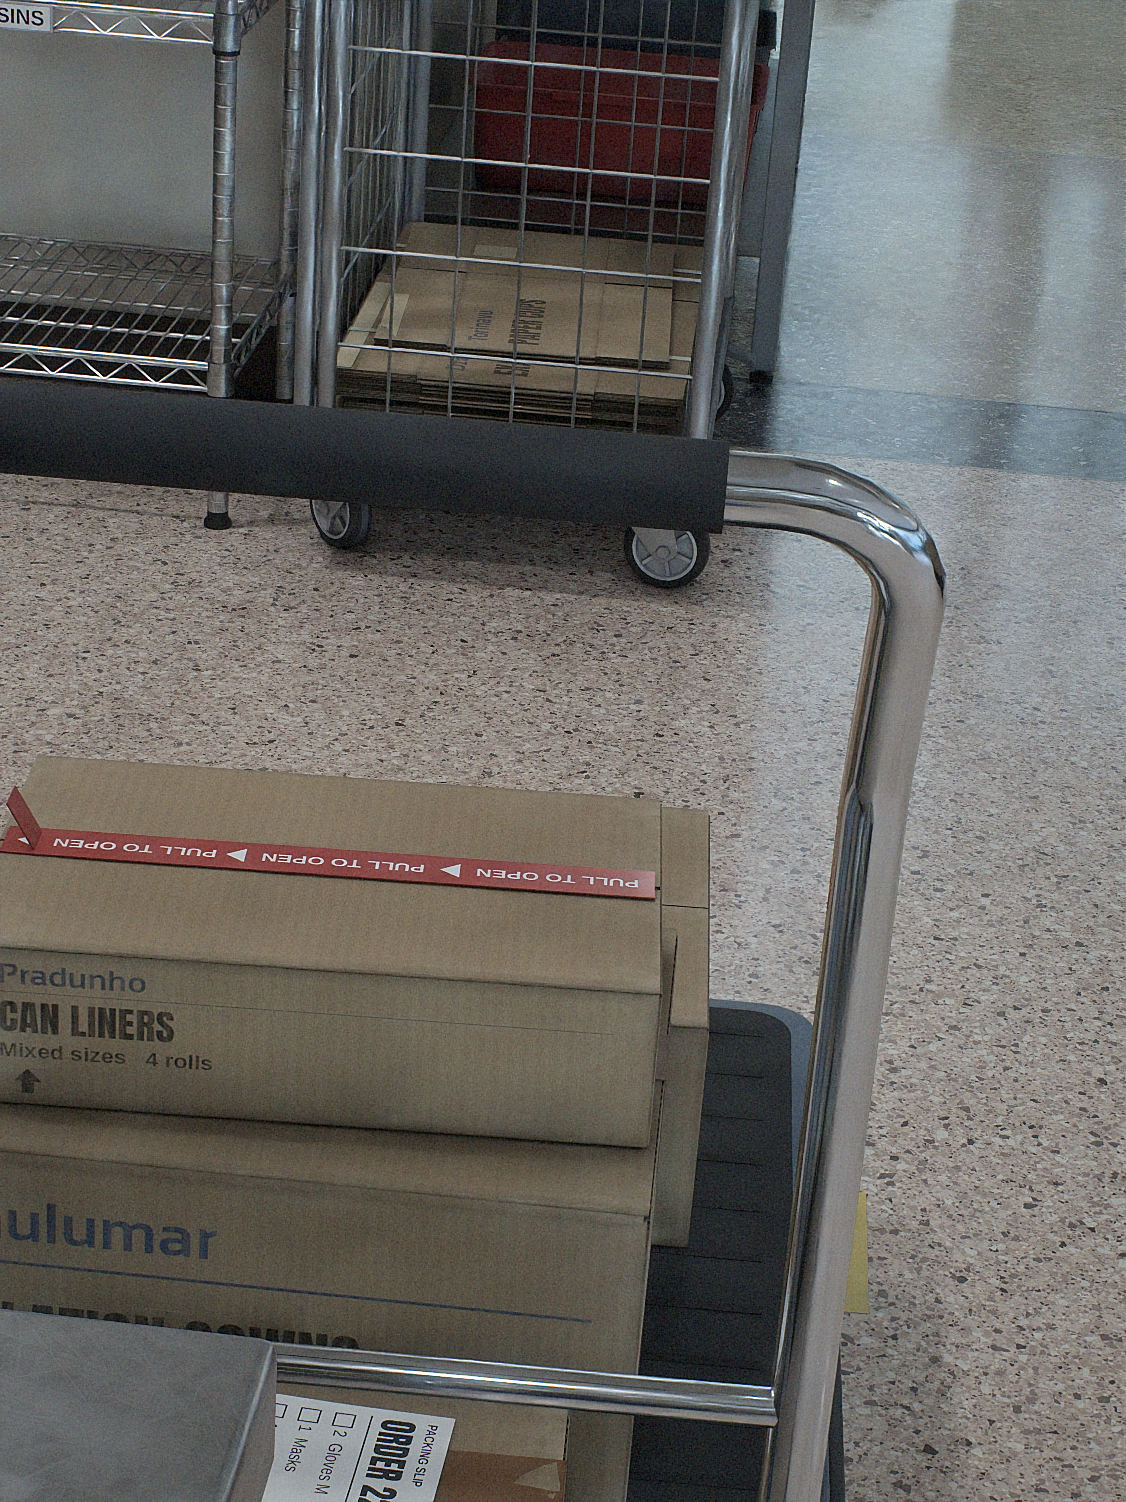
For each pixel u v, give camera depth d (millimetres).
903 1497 2012
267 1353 649
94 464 1036
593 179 4234
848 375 4229
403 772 2971
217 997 1516
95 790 1667
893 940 2722
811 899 2784
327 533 3502
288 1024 1521
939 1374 2138
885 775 1133
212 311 3424
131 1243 1531
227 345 3440
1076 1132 2446
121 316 3597
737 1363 1798
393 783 1700
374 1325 1541
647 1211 1499
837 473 1033
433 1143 1543
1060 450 3995
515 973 1512
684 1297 1857
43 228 3904
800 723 3141
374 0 3928
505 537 3570
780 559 3565
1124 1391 2135
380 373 3365
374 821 1656
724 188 3202
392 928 1546
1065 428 4080
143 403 1035
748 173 4426
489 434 1031
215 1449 617
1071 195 5244
